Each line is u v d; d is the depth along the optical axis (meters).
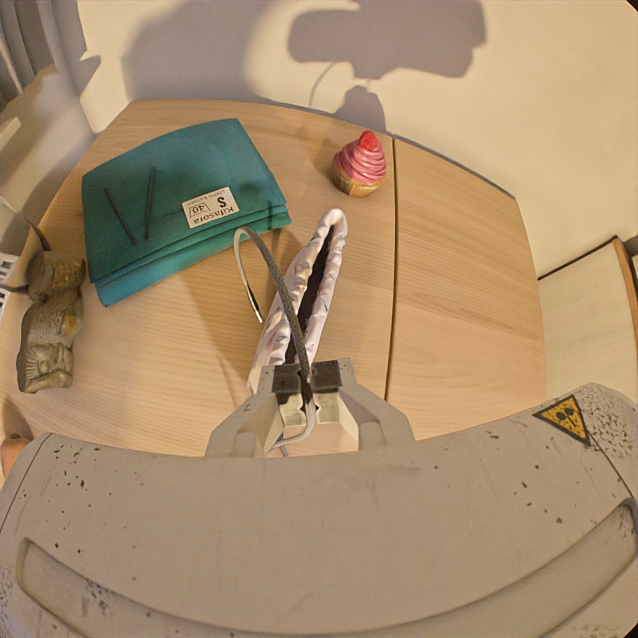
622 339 0.320
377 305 0.266
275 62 0.267
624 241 0.340
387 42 0.213
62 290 0.169
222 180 0.243
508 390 0.276
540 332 0.317
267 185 0.251
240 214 0.236
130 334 0.211
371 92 0.301
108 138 0.262
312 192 0.289
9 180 0.195
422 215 0.316
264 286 0.249
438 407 0.251
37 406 0.166
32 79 0.104
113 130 0.267
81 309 0.188
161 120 0.285
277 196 0.249
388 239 0.292
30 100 0.150
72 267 0.173
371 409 0.072
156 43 0.206
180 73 0.273
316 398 0.086
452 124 0.316
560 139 0.243
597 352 0.393
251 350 0.231
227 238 0.237
